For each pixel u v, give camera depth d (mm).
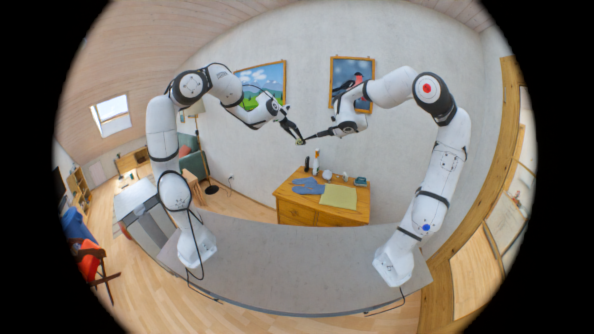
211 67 336
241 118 597
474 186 445
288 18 827
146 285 389
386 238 521
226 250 476
